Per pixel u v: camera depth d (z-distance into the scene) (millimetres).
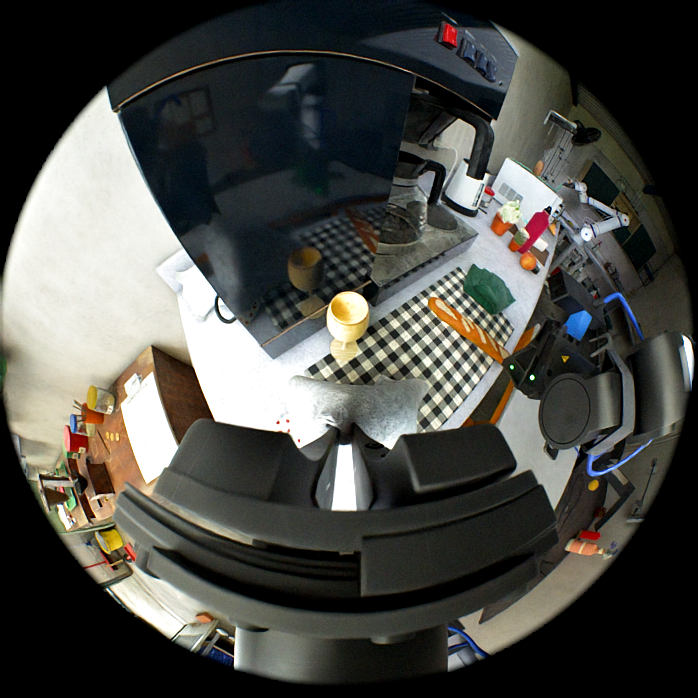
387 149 127
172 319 455
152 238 257
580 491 287
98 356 275
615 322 1158
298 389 185
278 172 102
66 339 148
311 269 218
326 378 337
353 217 187
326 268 233
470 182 494
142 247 250
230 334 361
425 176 592
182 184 66
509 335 396
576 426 61
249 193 103
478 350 374
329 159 114
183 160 54
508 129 439
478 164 136
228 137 60
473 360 364
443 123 131
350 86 59
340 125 89
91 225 109
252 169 89
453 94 77
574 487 312
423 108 109
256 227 131
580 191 612
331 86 56
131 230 202
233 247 131
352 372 344
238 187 94
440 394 334
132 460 282
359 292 342
